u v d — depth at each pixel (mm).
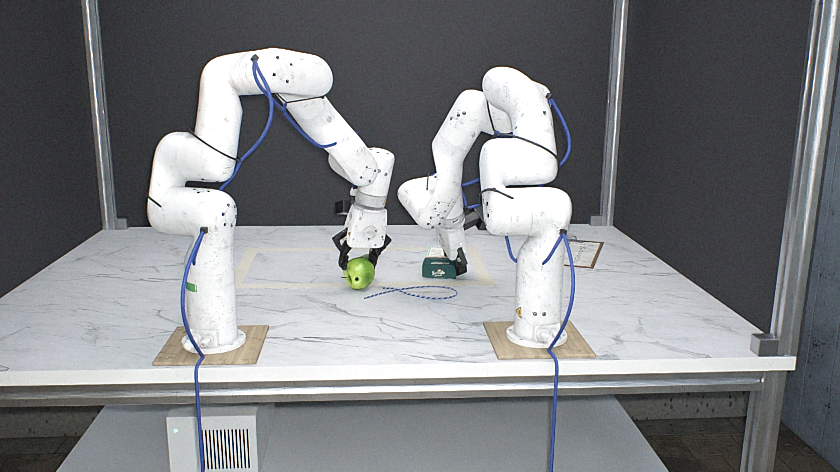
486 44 2500
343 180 2578
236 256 2209
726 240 1801
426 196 1780
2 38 1837
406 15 2461
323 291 1893
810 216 1435
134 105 2472
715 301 1839
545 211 1463
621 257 2233
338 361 1464
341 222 2613
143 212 2559
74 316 1699
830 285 2607
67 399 1436
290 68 1477
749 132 1687
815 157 1412
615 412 2483
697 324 1681
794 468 2595
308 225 2608
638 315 1736
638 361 1485
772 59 1587
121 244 2335
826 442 2637
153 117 2486
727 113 1790
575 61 2533
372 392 1474
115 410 2467
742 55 1715
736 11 1740
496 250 2300
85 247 2296
